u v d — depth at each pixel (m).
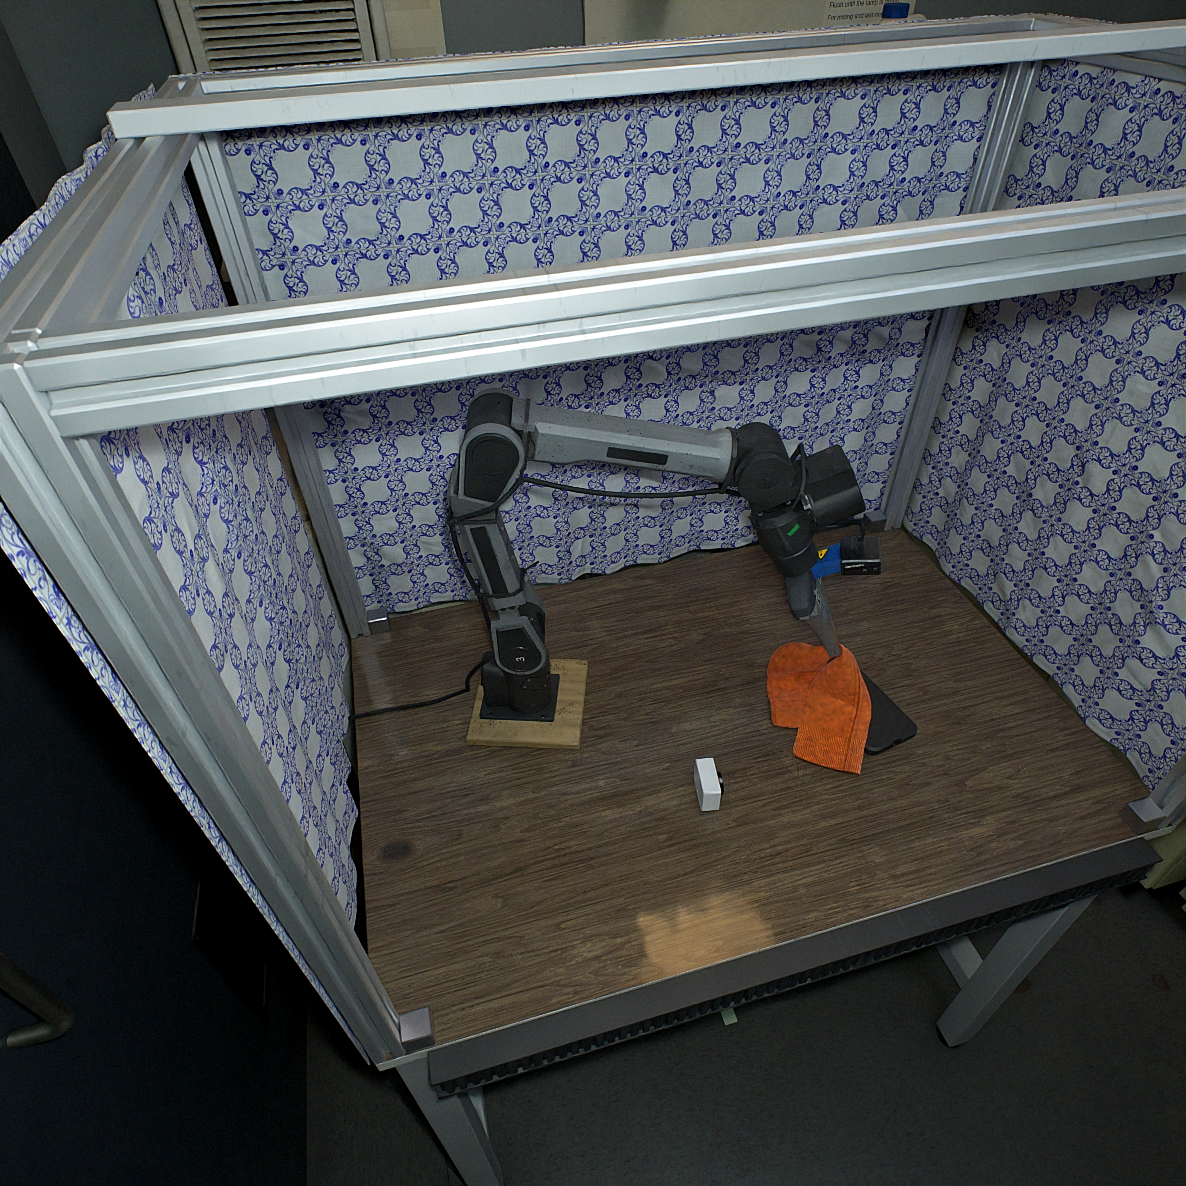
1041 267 0.350
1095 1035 1.420
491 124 0.802
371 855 0.892
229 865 0.473
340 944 0.569
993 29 0.833
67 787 0.799
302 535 0.967
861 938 0.809
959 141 0.946
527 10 1.312
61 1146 0.671
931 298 0.341
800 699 1.027
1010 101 0.890
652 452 0.763
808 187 0.936
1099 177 0.843
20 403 0.270
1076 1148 1.295
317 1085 1.395
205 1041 1.004
